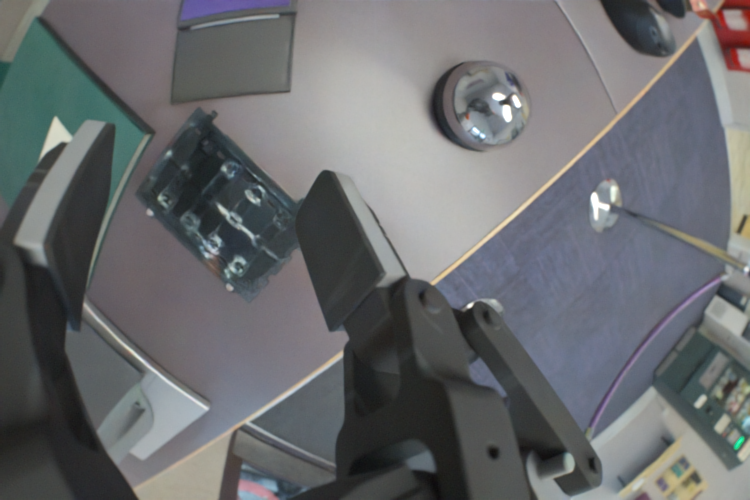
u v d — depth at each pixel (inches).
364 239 2.38
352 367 2.36
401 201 10.34
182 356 11.23
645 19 6.72
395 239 10.83
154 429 12.18
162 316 10.36
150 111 7.46
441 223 10.88
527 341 63.87
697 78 44.47
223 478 43.93
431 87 8.98
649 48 8.02
